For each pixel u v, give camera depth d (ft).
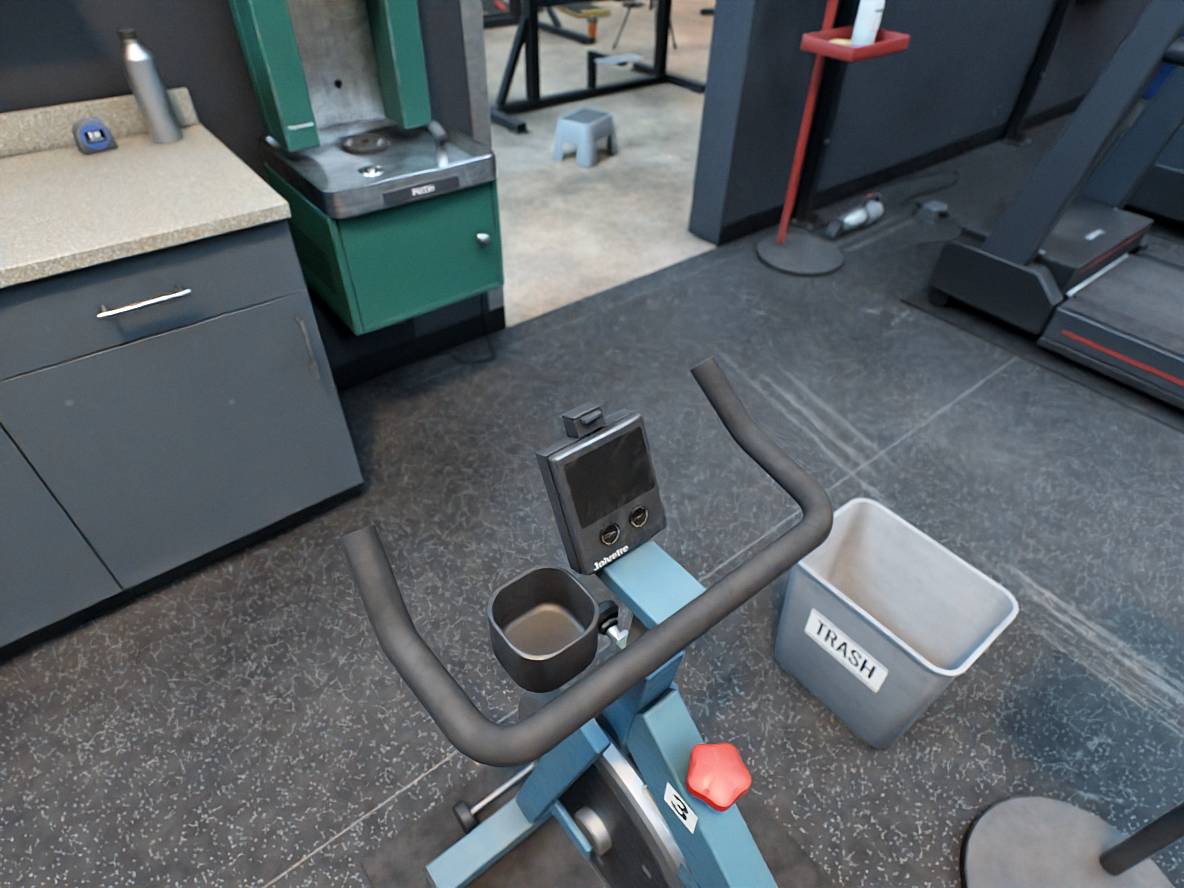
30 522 4.536
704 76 18.210
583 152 12.922
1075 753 4.822
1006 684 5.206
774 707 5.024
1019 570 6.029
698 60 19.496
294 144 5.529
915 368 8.312
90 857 4.194
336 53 5.709
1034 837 4.333
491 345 8.465
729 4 8.756
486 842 4.086
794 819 4.453
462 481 6.688
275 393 5.155
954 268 8.871
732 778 2.173
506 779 4.581
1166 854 4.350
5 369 3.981
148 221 4.127
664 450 7.095
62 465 4.469
